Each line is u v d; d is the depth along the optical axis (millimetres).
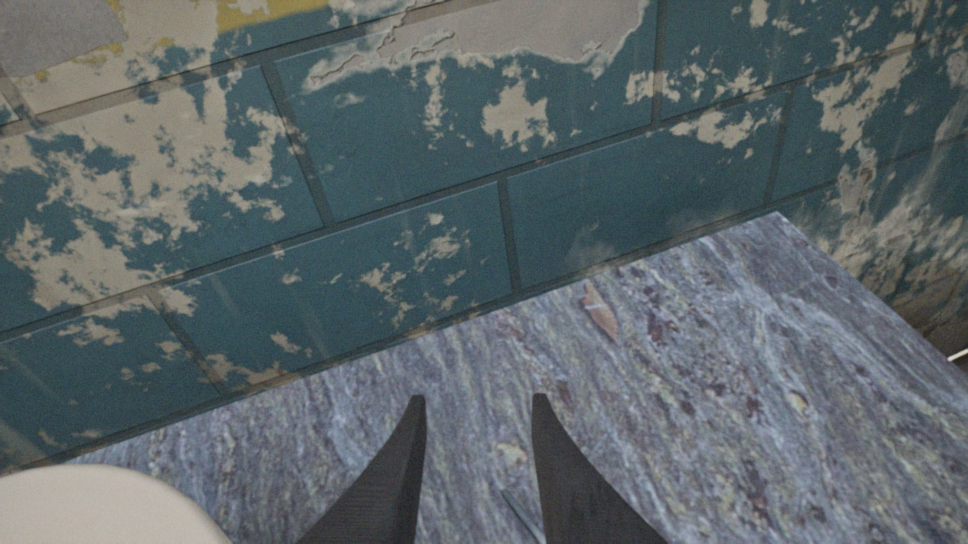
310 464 613
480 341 701
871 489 524
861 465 541
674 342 665
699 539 514
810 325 658
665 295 715
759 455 561
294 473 608
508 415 626
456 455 601
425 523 555
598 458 580
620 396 625
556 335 693
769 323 667
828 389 600
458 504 564
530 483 570
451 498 569
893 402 580
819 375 613
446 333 716
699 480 551
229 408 676
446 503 566
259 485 603
